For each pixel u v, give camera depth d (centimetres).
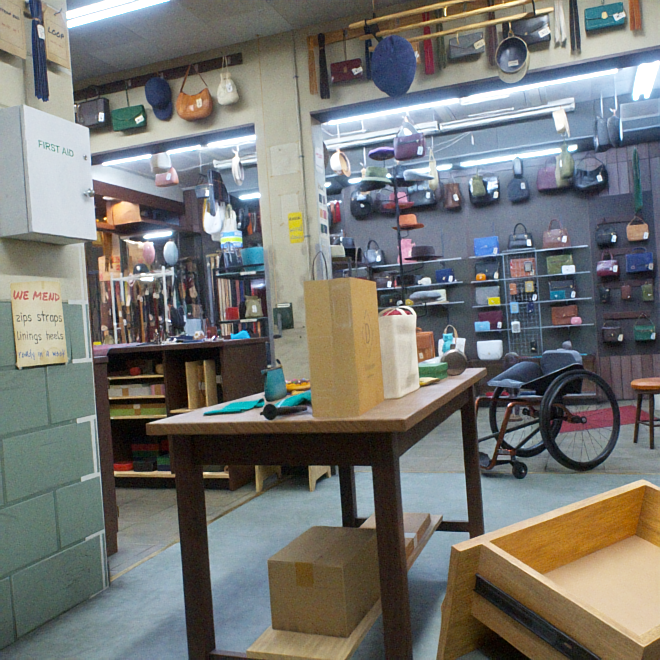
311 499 385.3
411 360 190.6
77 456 259.0
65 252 260.1
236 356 433.8
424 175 588.9
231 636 218.8
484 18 403.5
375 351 172.8
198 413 180.2
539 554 206.8
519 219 728.4
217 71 466.2
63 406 253.6
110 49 456.4
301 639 169.4
